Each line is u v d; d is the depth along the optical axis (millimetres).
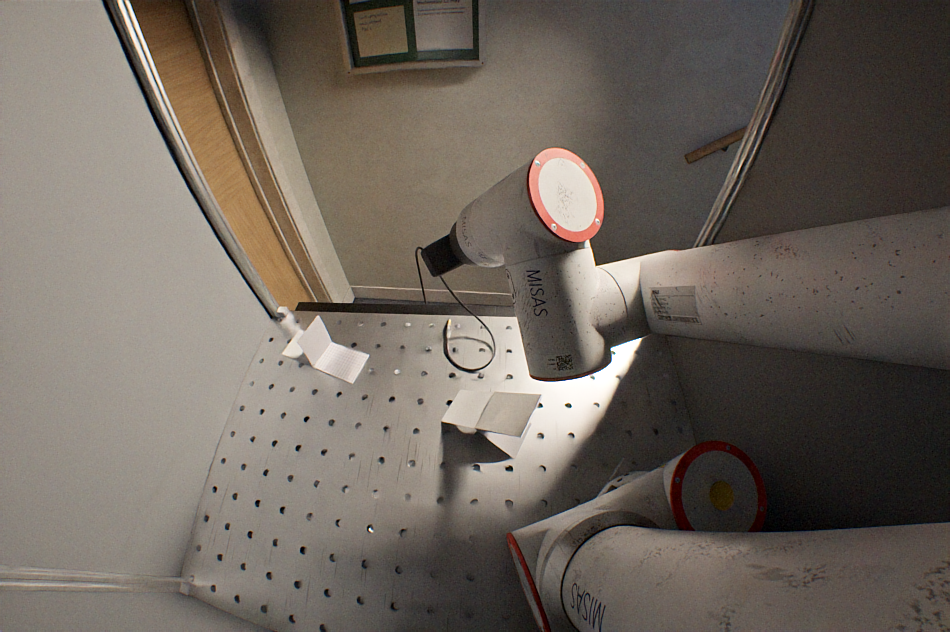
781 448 287
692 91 858
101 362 261
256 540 380
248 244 1080
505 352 611
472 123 1069
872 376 179
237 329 552
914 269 68
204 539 365
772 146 301
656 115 954
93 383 247
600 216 261
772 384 320
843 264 102
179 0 495
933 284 60
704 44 726
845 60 164
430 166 1216
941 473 100
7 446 133
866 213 183
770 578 56
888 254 80
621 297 263
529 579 214
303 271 1427
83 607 136
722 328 191
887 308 81
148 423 329
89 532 198
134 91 255
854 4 132
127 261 302
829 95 196
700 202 1188
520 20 781
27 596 102
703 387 476
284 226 1220
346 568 370
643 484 282
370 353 611
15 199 143
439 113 1047
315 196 1347
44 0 110
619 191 1216
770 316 148
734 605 59
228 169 912
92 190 233
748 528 214
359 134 1117
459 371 586
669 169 1104
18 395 151
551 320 257
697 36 713
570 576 177
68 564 160
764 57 692
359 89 979
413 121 1074
